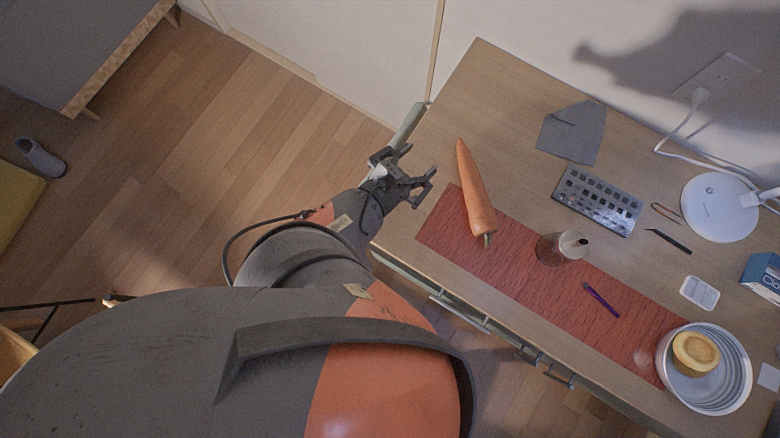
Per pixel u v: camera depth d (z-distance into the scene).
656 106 0.746
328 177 1.600
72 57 1.373
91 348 0.133
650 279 0.736
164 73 1.705
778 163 0.705
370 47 1.180
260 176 1.603
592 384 0.908
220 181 1.597
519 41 0.796
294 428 0.122
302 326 0.146
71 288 1.504
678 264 0.742
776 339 0.712
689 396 0.687
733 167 0.773
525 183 0.777
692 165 0.785
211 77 1.701
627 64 0.700
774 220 0.760
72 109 1.490
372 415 0.131
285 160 1.617
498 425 1.397
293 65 1.708
